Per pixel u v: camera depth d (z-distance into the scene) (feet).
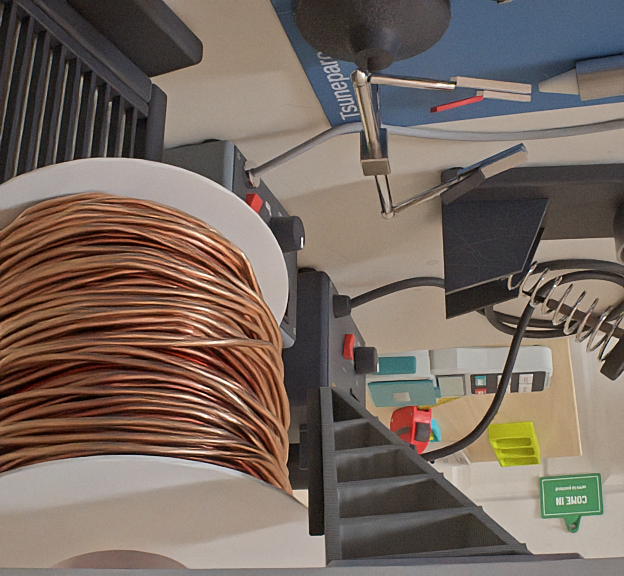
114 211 0.564
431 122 1.906
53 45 1.444
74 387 0.476
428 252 2.438
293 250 2.071
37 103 1.367
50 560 0.467
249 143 1.994
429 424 4.091
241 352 0.543
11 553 0.460
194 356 0.520
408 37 1.572
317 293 2.457
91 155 1.489
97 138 1.496
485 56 1.713
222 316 0.538
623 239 2.047
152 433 0.460
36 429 0.460
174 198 0.589
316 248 2.424
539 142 1.976
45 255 0.545
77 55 1.468
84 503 0.441
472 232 2.060
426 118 1.893
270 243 0.622
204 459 0.471
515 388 3.625
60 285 0.526
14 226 0.568
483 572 0.288
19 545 0.456
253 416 0.512
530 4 1.584
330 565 0.356
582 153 2.011
